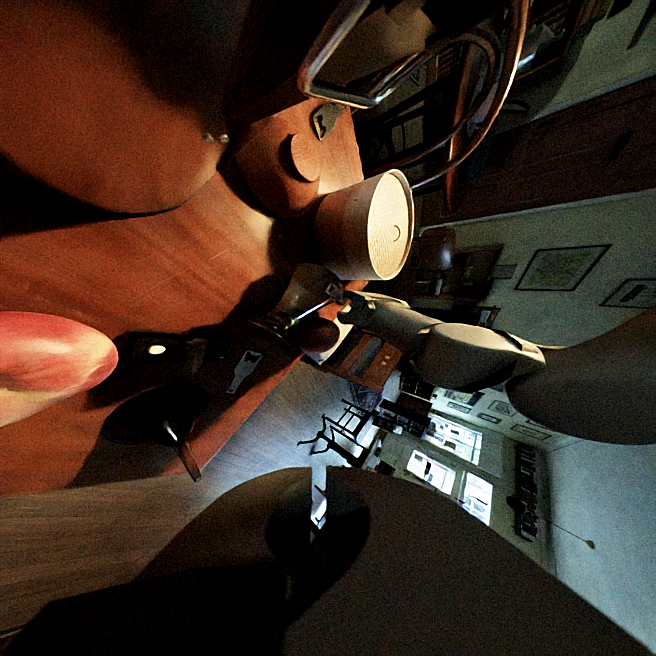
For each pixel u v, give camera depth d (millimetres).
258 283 265
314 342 304
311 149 206
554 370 120
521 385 129
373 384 746
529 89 1595
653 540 2155
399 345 210
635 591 2133
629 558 2292
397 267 405
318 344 307
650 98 1373
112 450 196
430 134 1071
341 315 336
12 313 105
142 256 169
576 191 1815
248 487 54
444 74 1612
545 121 1655
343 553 52
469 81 587
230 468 1322
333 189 317
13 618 700
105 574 902
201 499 1210
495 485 4234
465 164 859
